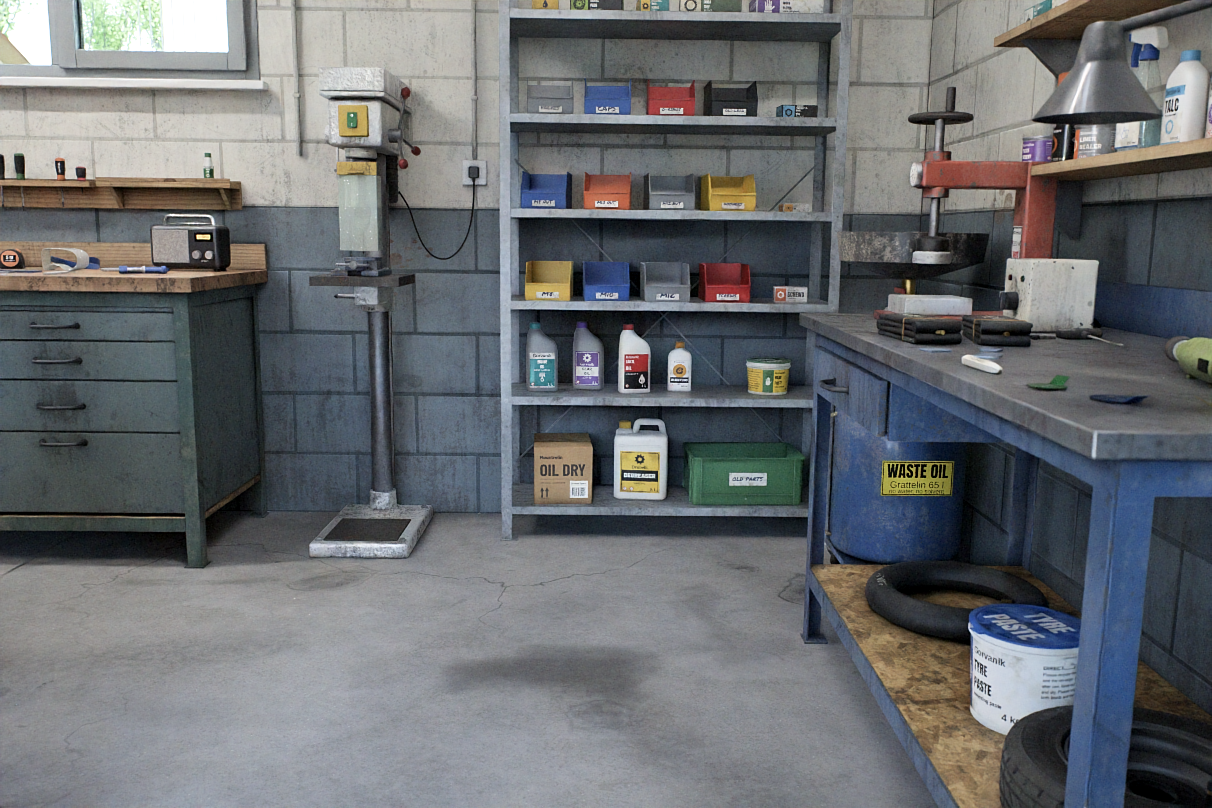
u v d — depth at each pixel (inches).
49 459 124.70
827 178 145.45
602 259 147.03
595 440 151.29
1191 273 78.98
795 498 140.91
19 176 141.68
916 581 97.24
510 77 142.44
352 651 102.08
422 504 152.61
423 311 147.90
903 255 109.45
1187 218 79.62
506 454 137.62
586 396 137.28
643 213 132.76
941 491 113.63
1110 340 78.52
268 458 151.22
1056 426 44.48
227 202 143.23
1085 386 53.59
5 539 137.26
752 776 79.40
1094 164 77.81
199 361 125.92
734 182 142.10
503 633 107.15
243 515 150.24
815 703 91.96
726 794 76.79
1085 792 44.89
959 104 131.09
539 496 140.02
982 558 121.54
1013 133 113.70
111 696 91.61
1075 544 97.81
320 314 147.83
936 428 77.44
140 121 143.23
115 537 138.76
